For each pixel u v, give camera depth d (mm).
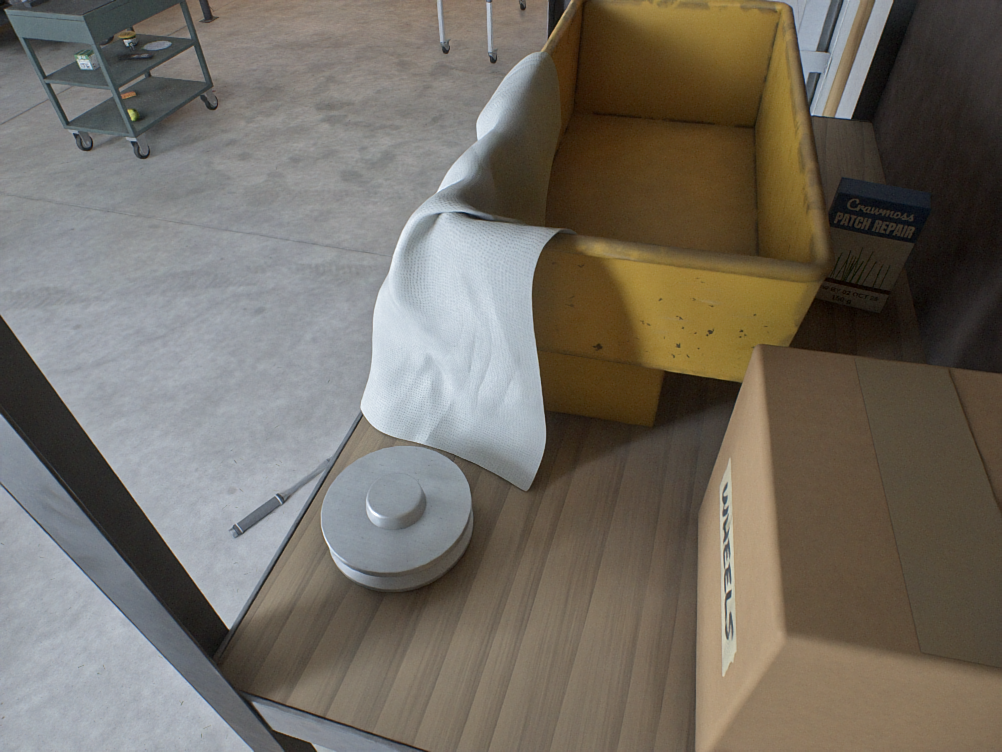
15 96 4633
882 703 266
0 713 1725
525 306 377
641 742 376
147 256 3204
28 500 256
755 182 633
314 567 457
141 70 3751
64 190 3676
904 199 568
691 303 391
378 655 413
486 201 419
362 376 2590
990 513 282
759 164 632
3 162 3928
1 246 3288
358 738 381
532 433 484
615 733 379
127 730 1691
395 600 439
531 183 496
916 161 718
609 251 363
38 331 2818
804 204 405
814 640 246
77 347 2741
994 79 563
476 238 375
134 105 4056
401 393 530
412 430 533
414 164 3820
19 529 2122
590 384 523
